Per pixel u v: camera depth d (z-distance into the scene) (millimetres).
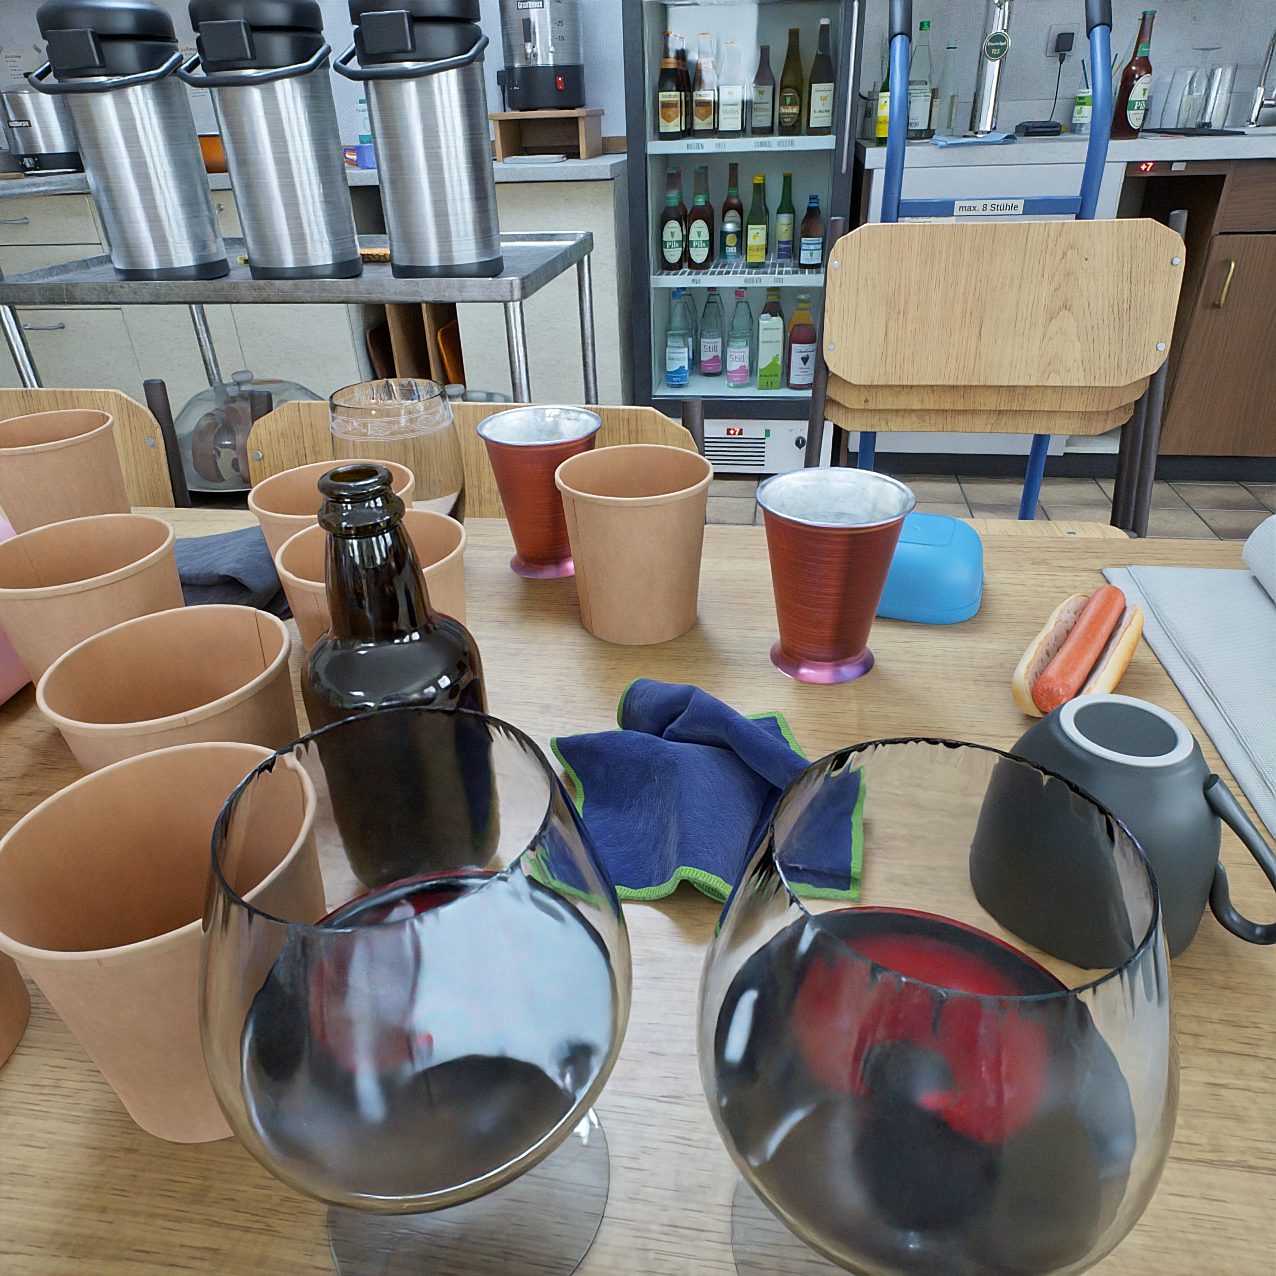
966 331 1200
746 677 546
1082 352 1181
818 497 550
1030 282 1170
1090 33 1227
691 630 597
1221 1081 315
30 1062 337
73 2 1116
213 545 656
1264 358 2493
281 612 628
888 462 2880
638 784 433
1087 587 630
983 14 2706
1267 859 335
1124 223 1125
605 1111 313
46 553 518
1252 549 602
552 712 521
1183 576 622
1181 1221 277
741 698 527
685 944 374
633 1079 323
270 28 1131
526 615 622
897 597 594
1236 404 2562
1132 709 363
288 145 1165
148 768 327
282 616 627
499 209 2643
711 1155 299
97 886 324
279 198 1190
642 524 533
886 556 500
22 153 2974
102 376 3110
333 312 2873
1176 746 341
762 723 500
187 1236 283
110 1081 297
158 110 1193
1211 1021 336
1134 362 1168
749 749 417
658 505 528
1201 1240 272
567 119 2895
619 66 2918
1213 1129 301
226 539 659
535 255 1422
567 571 672
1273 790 437
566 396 2892
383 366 3091
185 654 431
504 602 639
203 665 435
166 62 1168
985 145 2324
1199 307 2455
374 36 1067
